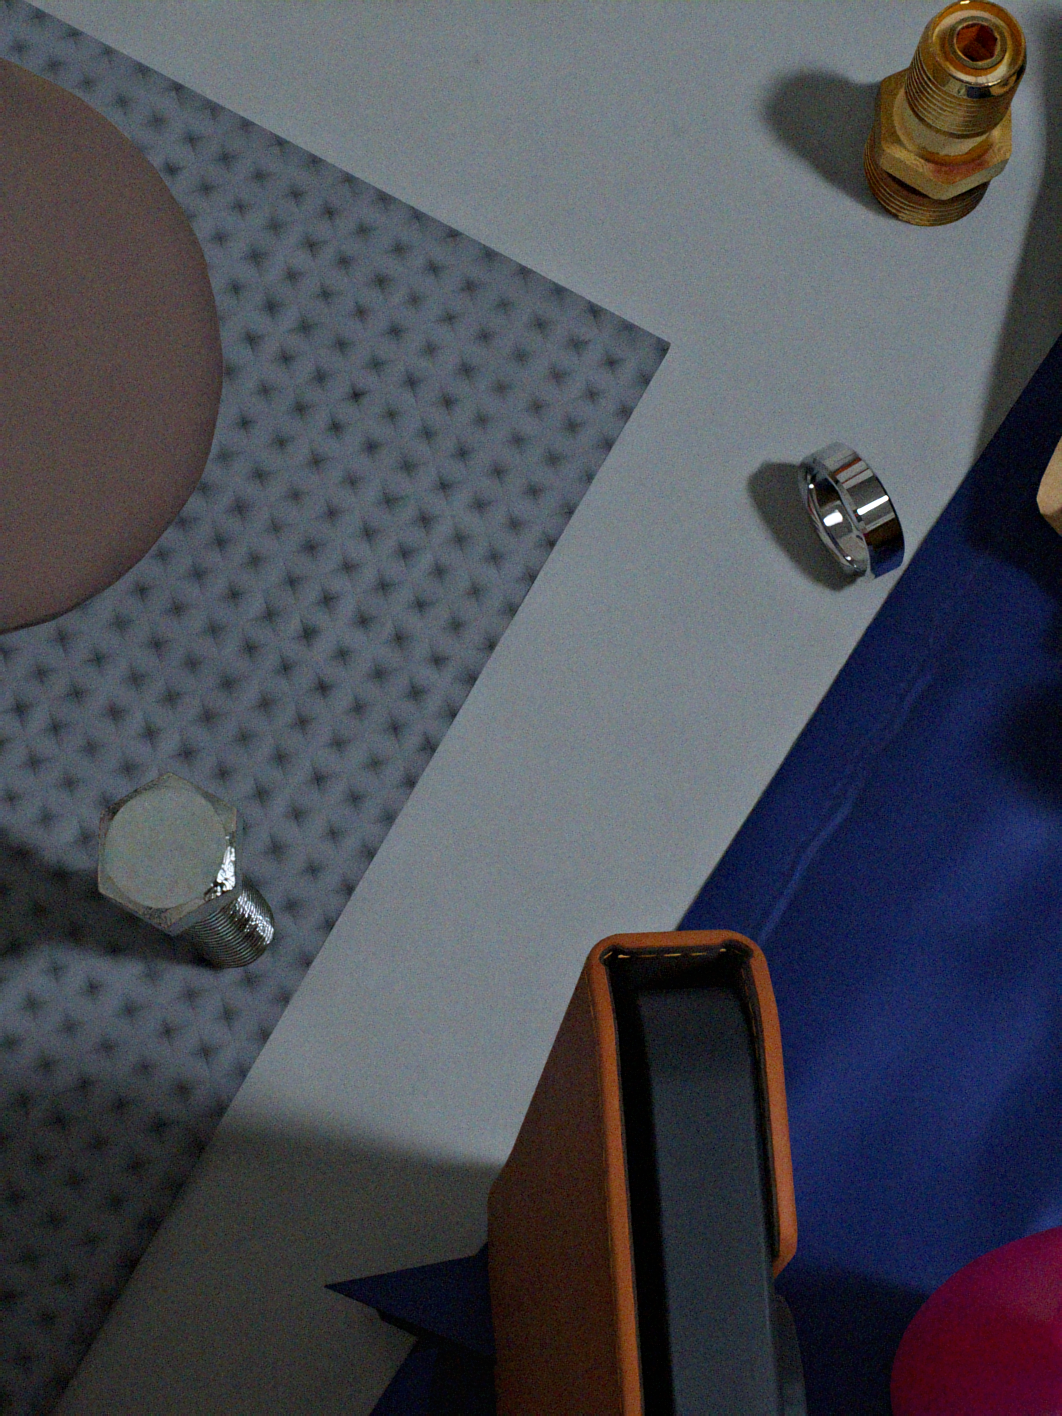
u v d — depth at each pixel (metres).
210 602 0.548
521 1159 0.463
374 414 0.560
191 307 0.519
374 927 0.536
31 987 0.526
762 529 0.562
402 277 0.568
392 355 0.564
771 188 0.582
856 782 0.548
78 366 0.508
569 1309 0.409
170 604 0.547
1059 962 0.541
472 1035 0.531
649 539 0.560
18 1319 0.510
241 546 0.551
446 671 0.547
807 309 0.575
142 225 0.516
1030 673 0.556
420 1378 0.512
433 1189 0.523
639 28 0.589
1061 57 0.594
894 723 0.552
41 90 0.511
